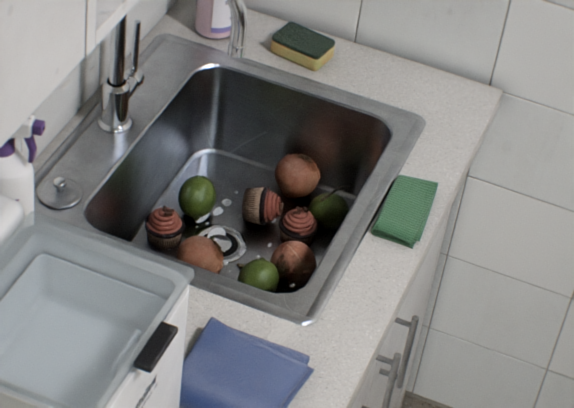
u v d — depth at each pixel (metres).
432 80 2.411
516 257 2.641
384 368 2.455
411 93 2.376
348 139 2.361
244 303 1.959
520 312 2.719
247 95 2.387
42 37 1.227
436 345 2.855
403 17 2.418
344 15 2.461
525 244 2.614
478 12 2.356
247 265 2.184
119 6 1.375
